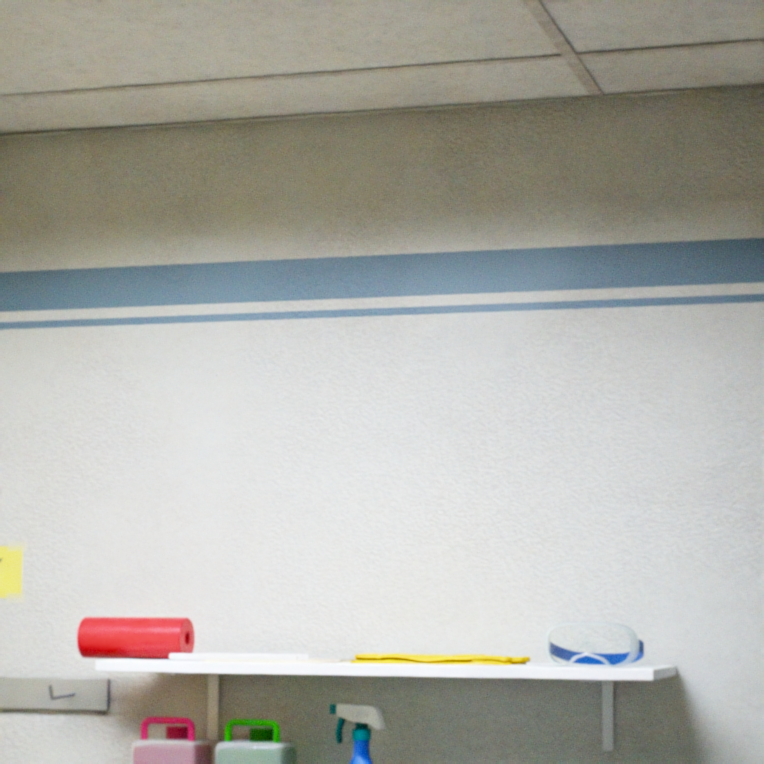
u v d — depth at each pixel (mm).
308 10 3093
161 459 3769
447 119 3684
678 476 3489
